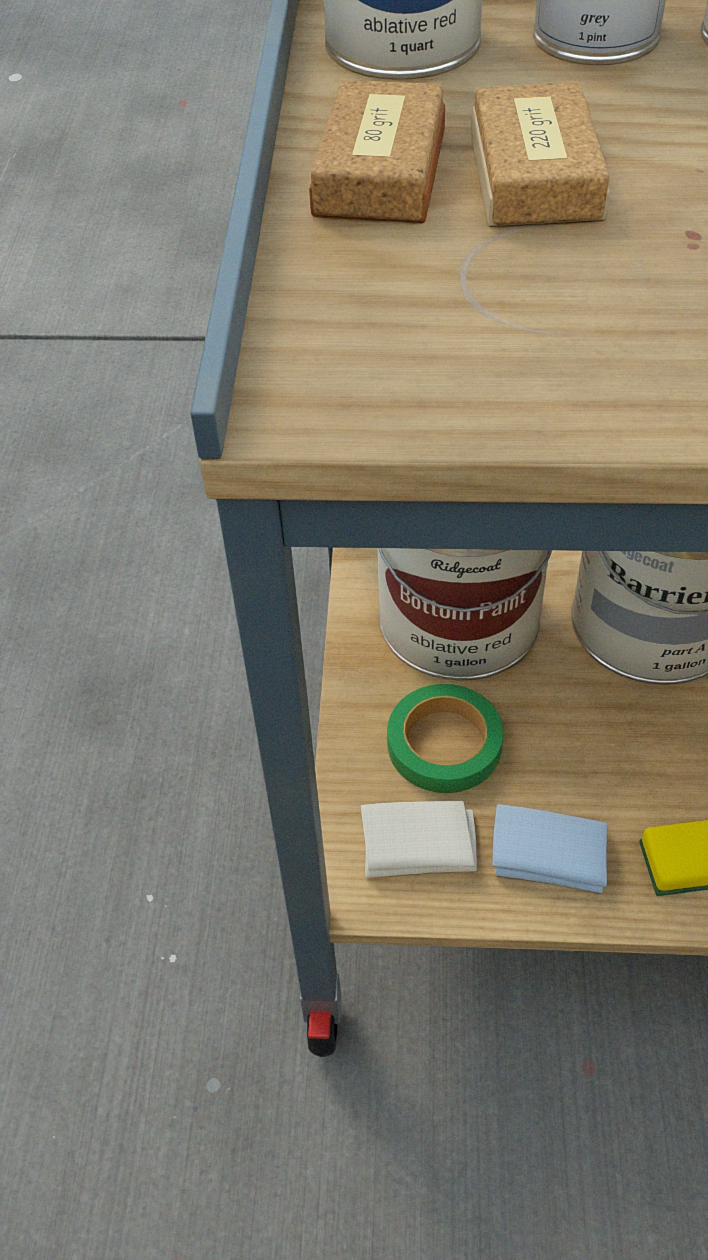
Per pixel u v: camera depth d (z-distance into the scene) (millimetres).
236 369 619
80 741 1445
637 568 1068
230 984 1246
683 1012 1214
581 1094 1166
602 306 646
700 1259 1075
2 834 1368
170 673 1506
